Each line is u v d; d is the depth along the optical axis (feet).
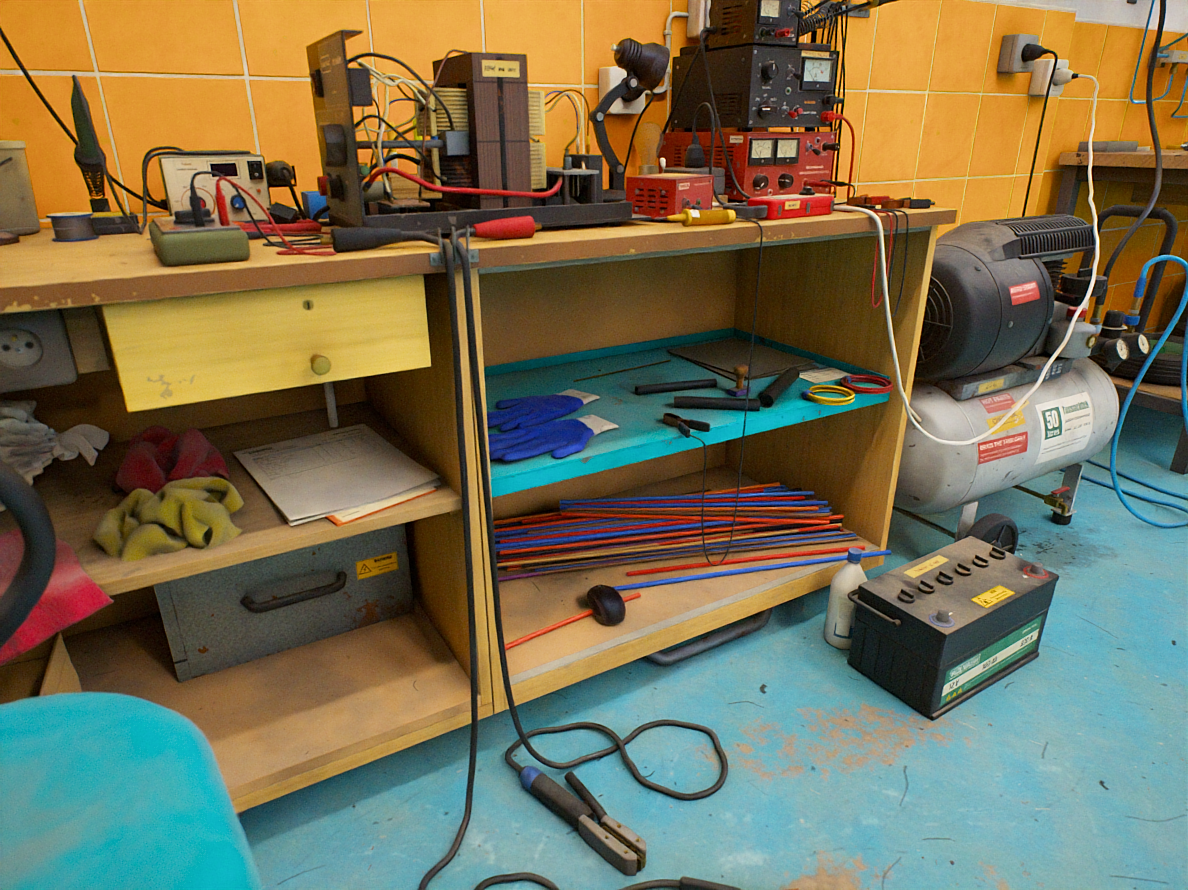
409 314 3.031
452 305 2.955
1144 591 5.470
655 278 5.543
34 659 3.503
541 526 5.178
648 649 4.378
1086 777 3.907
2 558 3.005
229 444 4.099
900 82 5.921
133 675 4.022
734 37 4.501
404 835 3.605
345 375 2.983
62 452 3.373
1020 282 4.952
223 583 3.907
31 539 2.013
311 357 2.892
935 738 4.162
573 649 4.206
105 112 3.804
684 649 4.755
